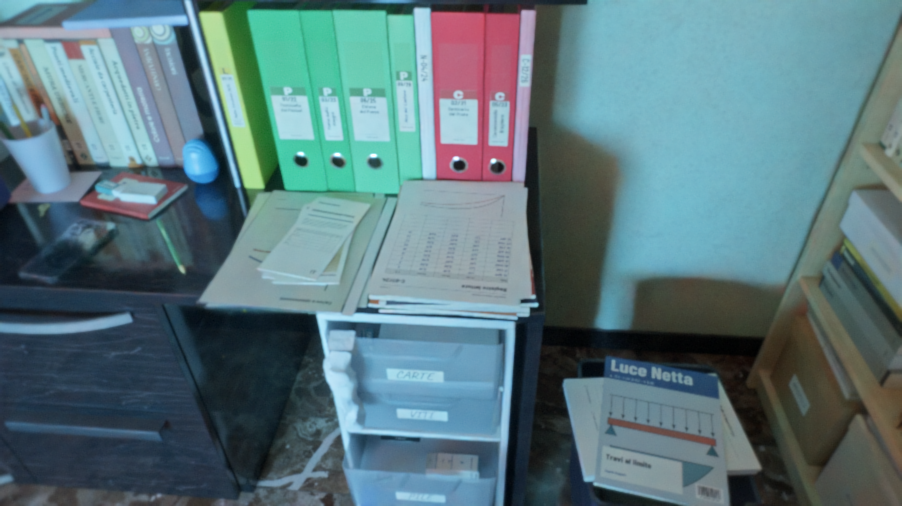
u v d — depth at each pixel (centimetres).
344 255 96.2
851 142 117.3
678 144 132.4
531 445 147.6
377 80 97.9
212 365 115.4
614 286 158.7
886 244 108.7
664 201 141.6
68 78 109.2
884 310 110.9
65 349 103.6
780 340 148.8
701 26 116.9
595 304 163.2
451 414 116.5
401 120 102.0
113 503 137.3
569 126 132.0
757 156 132.6
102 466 126.4
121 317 95.7
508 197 102.9
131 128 115.2
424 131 103.0
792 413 141.2
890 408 107.7
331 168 109.0
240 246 99.0
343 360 91.1
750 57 119.7
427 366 104.3
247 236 101.1
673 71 122.7
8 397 113.8
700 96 125.4
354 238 100.3
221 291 90.4
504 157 104.4
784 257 148.5
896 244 106.0
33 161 107.8
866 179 120.3
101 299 92.2
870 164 112.0
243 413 130.7
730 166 134.6
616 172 138.0
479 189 104.9
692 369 122.4
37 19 108.1
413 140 104.2
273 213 106.2
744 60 120.1
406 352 106.9
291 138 105.8
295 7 101.4
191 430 115.4
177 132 114.5
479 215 98.8
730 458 103.9
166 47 104.1
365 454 126.4
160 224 103.1
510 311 85.0
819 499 127.8
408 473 120.9
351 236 100.1
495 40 92.2
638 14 116.5
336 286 91.0
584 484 111.5
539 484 139.5
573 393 115.2
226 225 103.9
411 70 96.5
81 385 109.5
